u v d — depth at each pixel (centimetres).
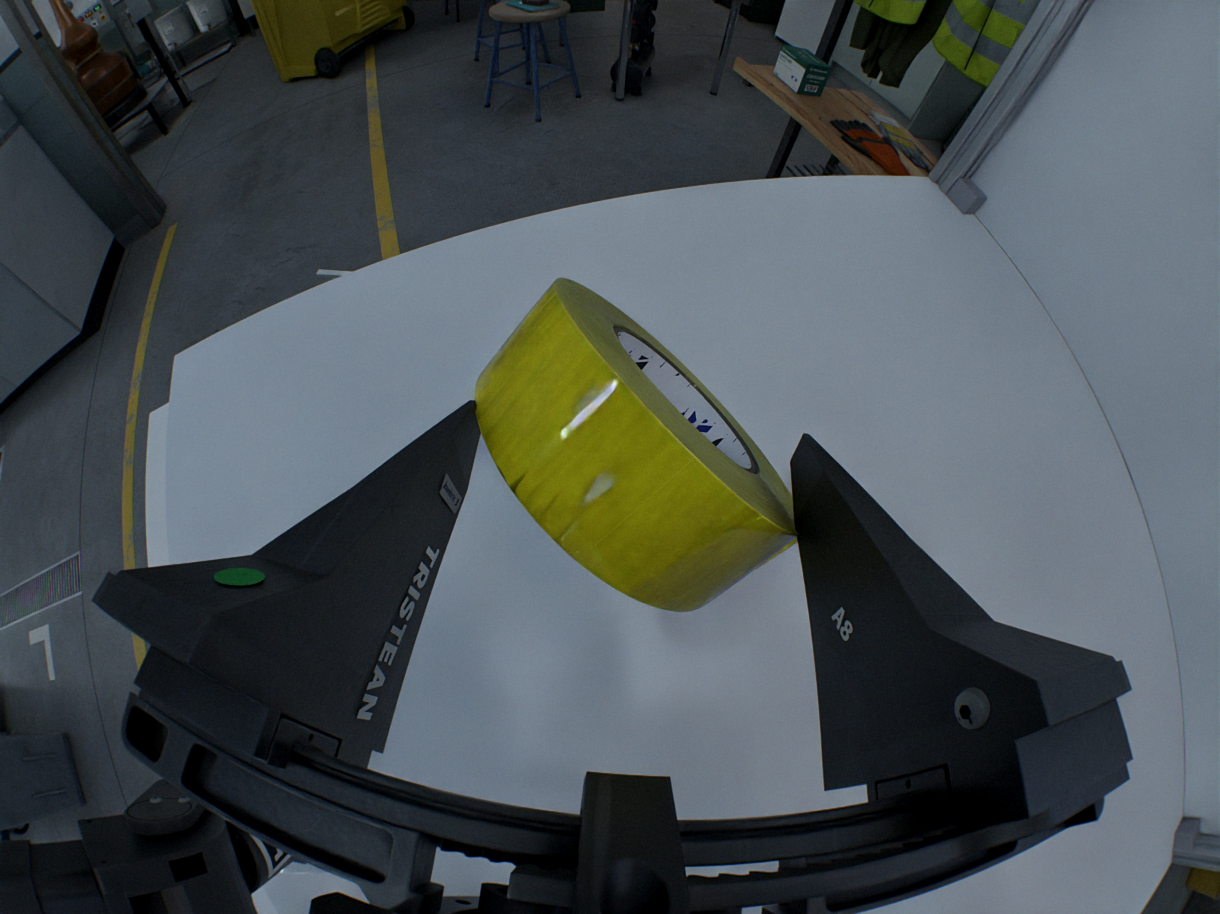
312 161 142.3
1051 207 32.1
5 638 58.1
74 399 96.6
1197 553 20.7
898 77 79.9
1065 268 33.6
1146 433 27.6
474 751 20.7
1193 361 19.7
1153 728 18.7
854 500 7.9
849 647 7.3
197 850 7.7
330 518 6.5
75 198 86.0
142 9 96.3
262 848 12.1
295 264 120.2
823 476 8.7
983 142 34.8
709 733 21.9
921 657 5.3
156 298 114.3
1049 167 29.8
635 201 36.5
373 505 6.9
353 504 6.9
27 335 76.5
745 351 31.2
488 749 20.8
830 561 8.3
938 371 32.3
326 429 27.0
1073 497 28.9
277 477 25.5
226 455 25.7
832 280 34.8
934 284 36.5
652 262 33.7
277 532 24.2
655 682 22.9
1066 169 27.8
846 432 29.4
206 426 26.4
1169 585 24.6
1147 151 16.8
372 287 31.5
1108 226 25.7
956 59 53.4
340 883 16.0
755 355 31.1
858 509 7.6
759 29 232.0
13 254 56.8
